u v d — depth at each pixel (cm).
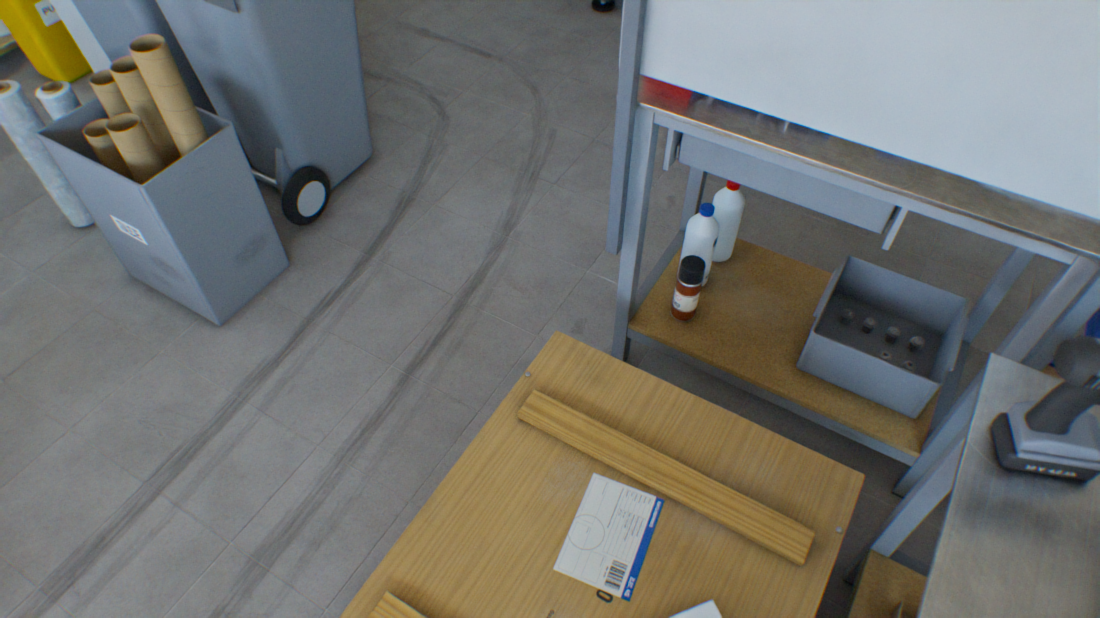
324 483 187.2
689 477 143.2
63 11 274.1
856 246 240.3
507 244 241.9
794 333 192.0
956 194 122.3
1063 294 123.8
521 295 227.6
